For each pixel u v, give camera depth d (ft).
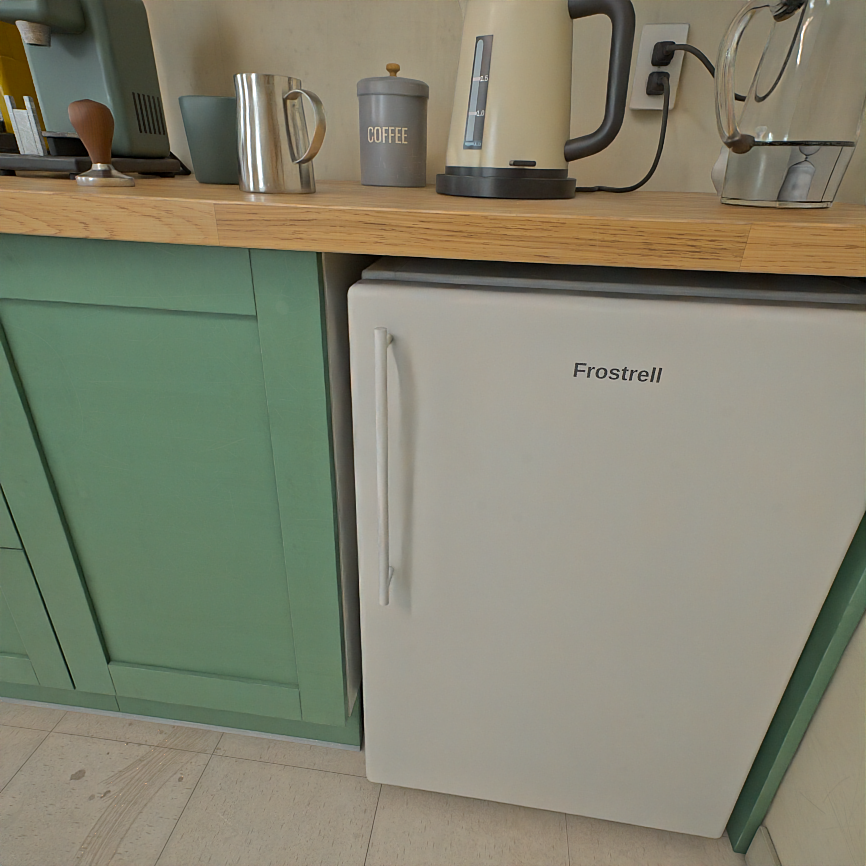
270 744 3.245
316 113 1.831
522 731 2.585
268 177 1.948
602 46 2.995
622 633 2.247
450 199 2.015
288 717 2.841
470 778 2.788
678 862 2.769
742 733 2.397
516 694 2.484
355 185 2.853
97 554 2.547
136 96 2.625
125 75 2.544
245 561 2.446
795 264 1.494
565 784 2.708
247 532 2.371
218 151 2.382
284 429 2.089
